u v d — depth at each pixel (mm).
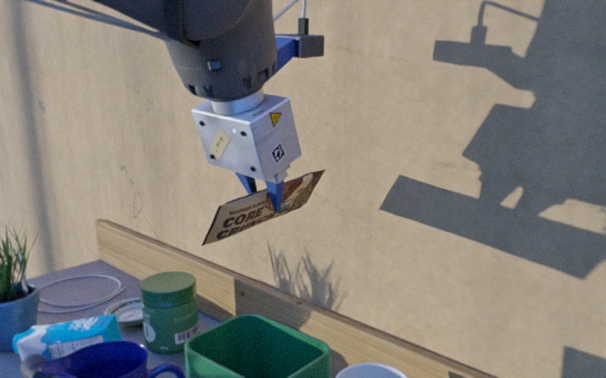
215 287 1004
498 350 644
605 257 542
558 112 549
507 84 580
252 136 540
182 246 1102
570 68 534
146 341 920
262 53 516
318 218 815
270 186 608
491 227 622
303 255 853
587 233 550
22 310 912
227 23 453
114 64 1165
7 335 914
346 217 776
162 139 1083
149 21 443
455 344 685
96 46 1207
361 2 692
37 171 1597
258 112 548
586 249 554
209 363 525
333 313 818
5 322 905
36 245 1719
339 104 748
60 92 1385
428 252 689
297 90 799
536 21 548
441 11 618
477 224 634
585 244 554
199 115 584
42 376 745
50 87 1423
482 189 622
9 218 1863
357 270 779
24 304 914
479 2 586
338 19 723
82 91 1296
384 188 719
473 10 592
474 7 591
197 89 533
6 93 1664
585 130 534
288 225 865
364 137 727
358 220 761
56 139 1456
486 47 589
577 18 522
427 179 671
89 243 1426
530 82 563
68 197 1469
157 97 1069
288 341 590
